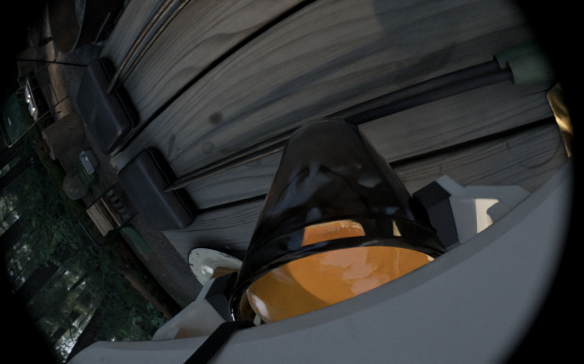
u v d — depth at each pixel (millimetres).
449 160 205
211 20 232
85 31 1040
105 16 1084
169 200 375
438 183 79
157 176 366
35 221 3920
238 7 214
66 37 1262
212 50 252
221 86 272
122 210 2237
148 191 380
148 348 56
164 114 337
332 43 200
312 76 225
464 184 208
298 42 212
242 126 289
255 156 245
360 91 213
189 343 53
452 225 71
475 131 180
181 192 394
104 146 386
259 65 241
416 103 155
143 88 329
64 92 2077
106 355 57
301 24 202
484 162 188
